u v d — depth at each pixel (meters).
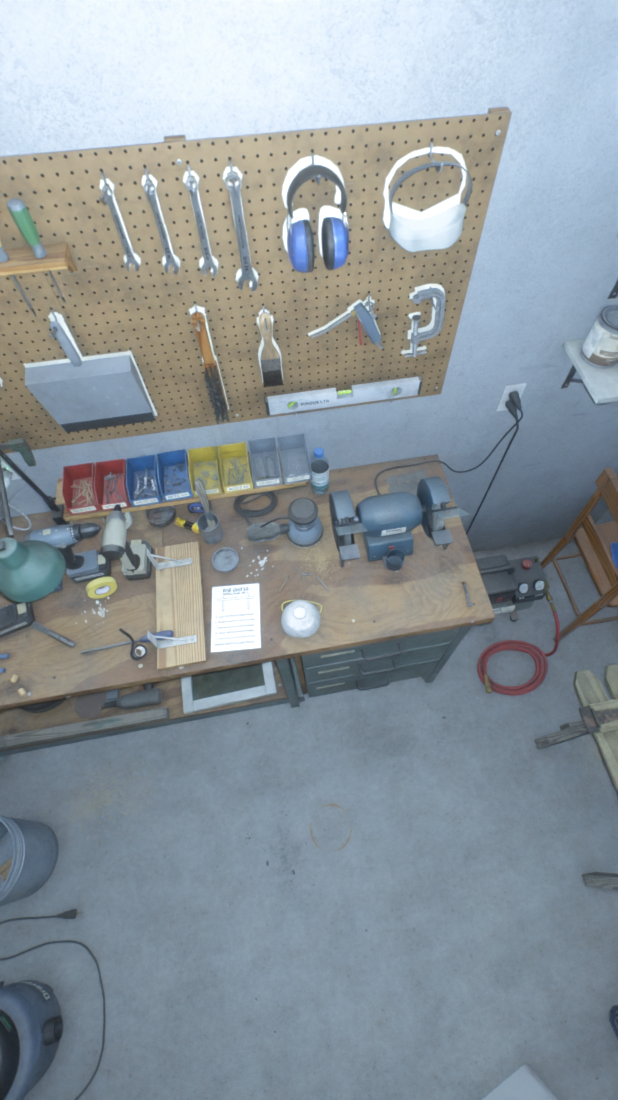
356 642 1.543
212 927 1.929
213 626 1.564
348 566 1.664
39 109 0.851
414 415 1.682
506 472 2.085
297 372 1.402
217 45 0.823
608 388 1.420
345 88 0.901
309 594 1.616
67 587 1.628
